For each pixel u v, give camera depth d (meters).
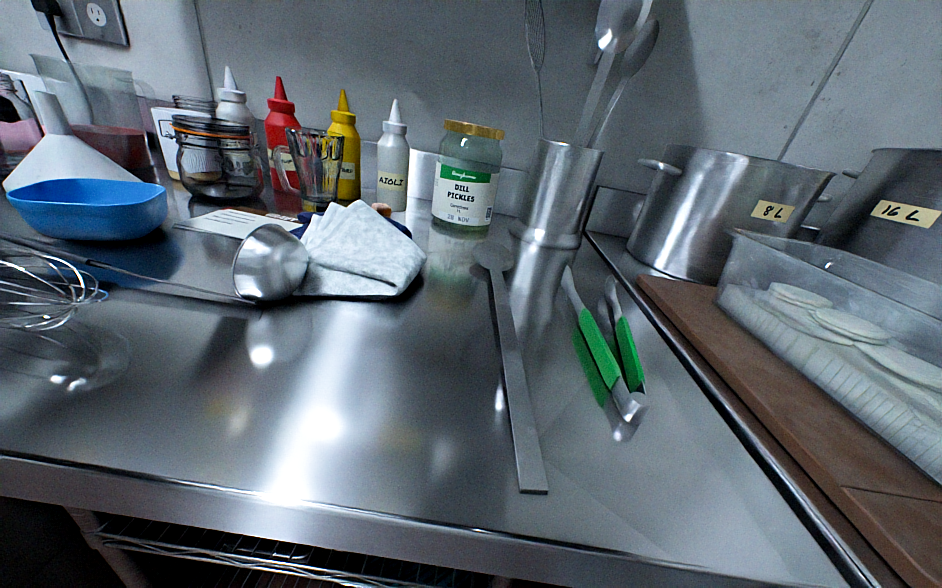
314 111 0.699
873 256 0.505
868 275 0.509
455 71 0.649
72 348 0.213
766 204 0.472
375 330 0.286
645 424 0.243
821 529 0.195
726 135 0.672
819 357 0.308
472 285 0.398
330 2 0.611
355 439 0.192
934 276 0.455
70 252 0.283
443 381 0.246
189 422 0.183
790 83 0.624
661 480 0.203
